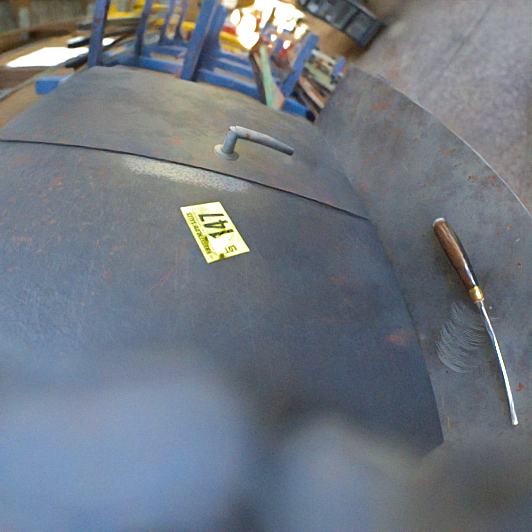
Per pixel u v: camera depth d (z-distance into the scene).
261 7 3.180
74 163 0.219
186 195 0.263
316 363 0.211
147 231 0.215
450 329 0.255
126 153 0.262
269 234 0.282
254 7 3.171
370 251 0.360
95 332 0.148
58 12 1.808
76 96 0.295
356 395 0.207
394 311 0.304
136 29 0.921
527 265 0.168
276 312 0.225
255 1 3.056
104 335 0.150
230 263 0.235
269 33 1.505
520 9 0.375
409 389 0.237
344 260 0.316
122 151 0.257
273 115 0.551
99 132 0.264
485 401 0.183
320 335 0.231
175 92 0.426
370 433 0.188
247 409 0.164
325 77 1.417
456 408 0.216
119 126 0.288
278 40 1.148
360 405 0.202
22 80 0.802
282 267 0.261
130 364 0.148
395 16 1.281
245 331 0.201
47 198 0.181
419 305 0.309
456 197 0.266
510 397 0.151
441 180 0.290
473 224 0.241
